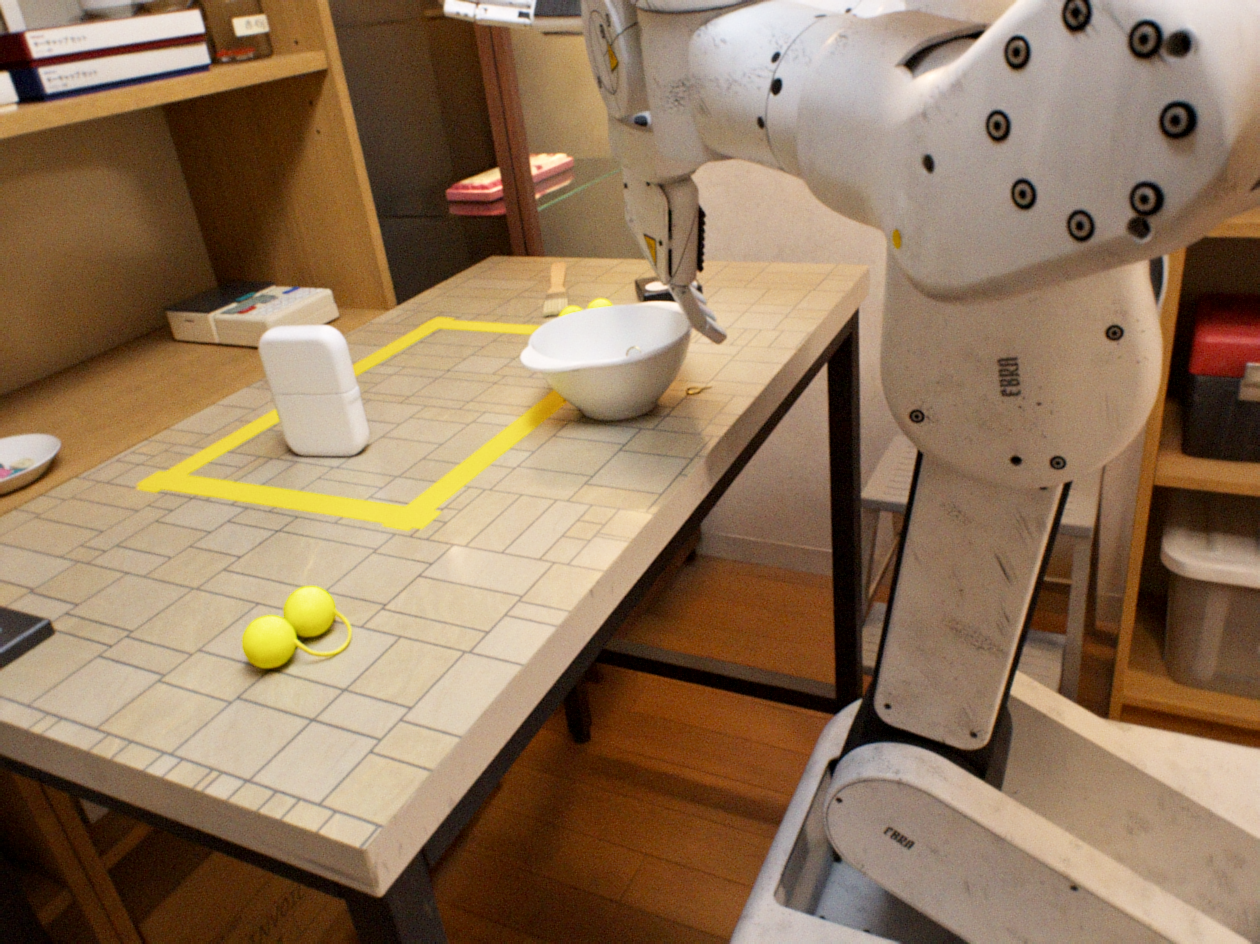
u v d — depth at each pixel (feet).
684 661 4.942
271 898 3.983
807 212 5.628
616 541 2.177
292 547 2.314
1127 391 1.864
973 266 1.173
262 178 4.076
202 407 3.353
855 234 5.564
